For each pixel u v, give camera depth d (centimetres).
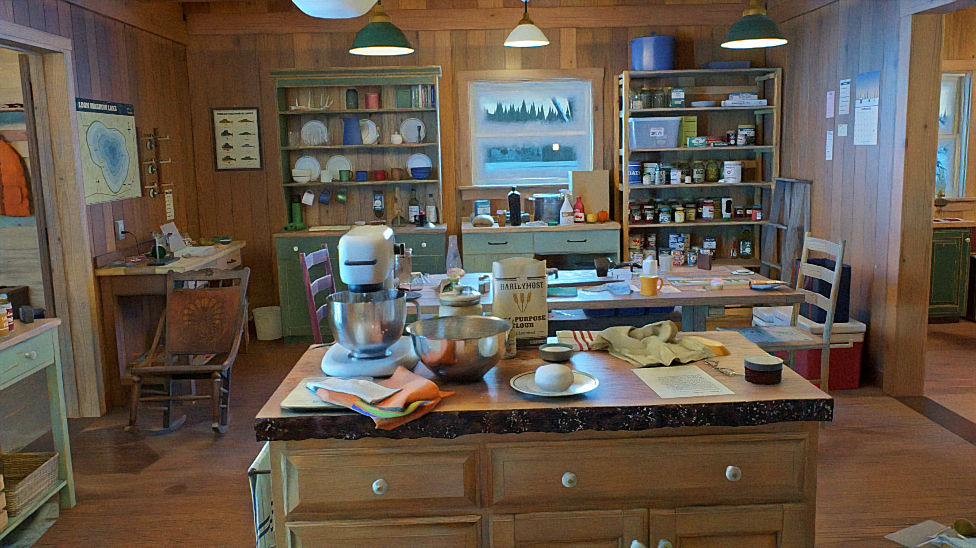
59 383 335.9
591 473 174.1
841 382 477.3
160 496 353.2
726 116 651.8
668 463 174.4
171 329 446.3
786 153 609.8
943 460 371.5
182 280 461.7
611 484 174.7
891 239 459.0
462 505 174.7
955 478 351.8
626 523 176.1
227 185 645.8
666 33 640.4
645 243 664.9
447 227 657.1
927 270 453.3
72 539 315.5
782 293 382.7
